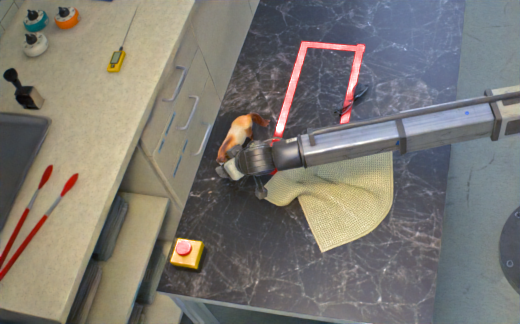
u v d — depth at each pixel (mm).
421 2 2089
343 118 1832
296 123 1827
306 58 1965
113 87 1712
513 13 3089
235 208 1678
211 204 1687
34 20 1837
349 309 1515
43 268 1412
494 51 2951
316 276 1565
